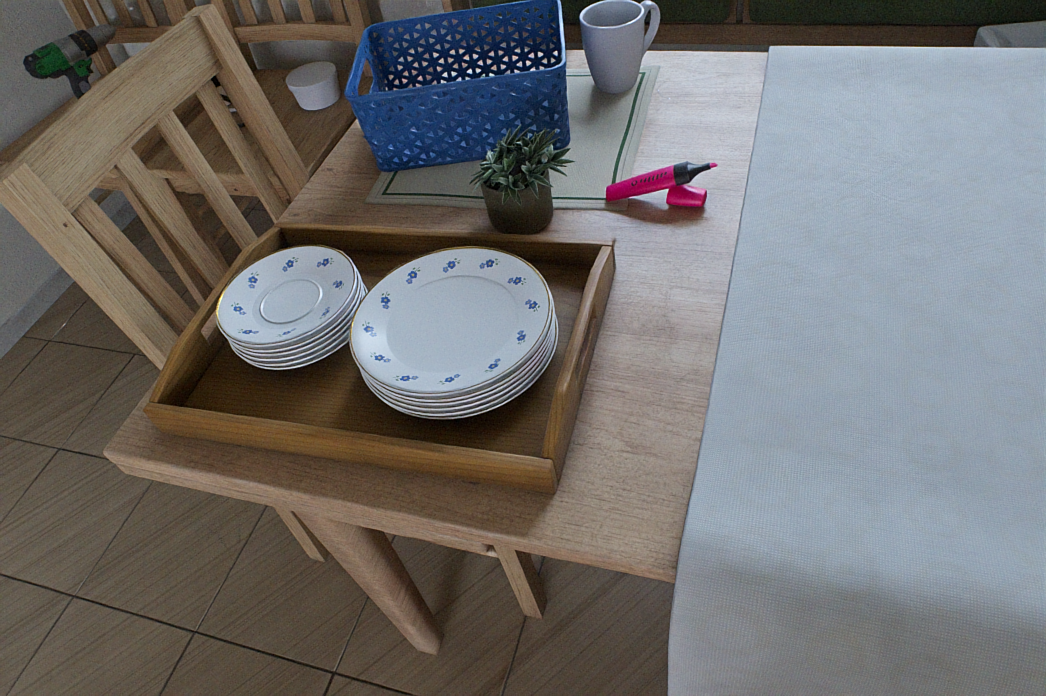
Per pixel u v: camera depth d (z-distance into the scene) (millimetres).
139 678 1333
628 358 696
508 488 621
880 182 807
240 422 659
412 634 1213
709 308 723
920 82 919
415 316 700
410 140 920
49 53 1607
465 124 904
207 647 1354
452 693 1240
